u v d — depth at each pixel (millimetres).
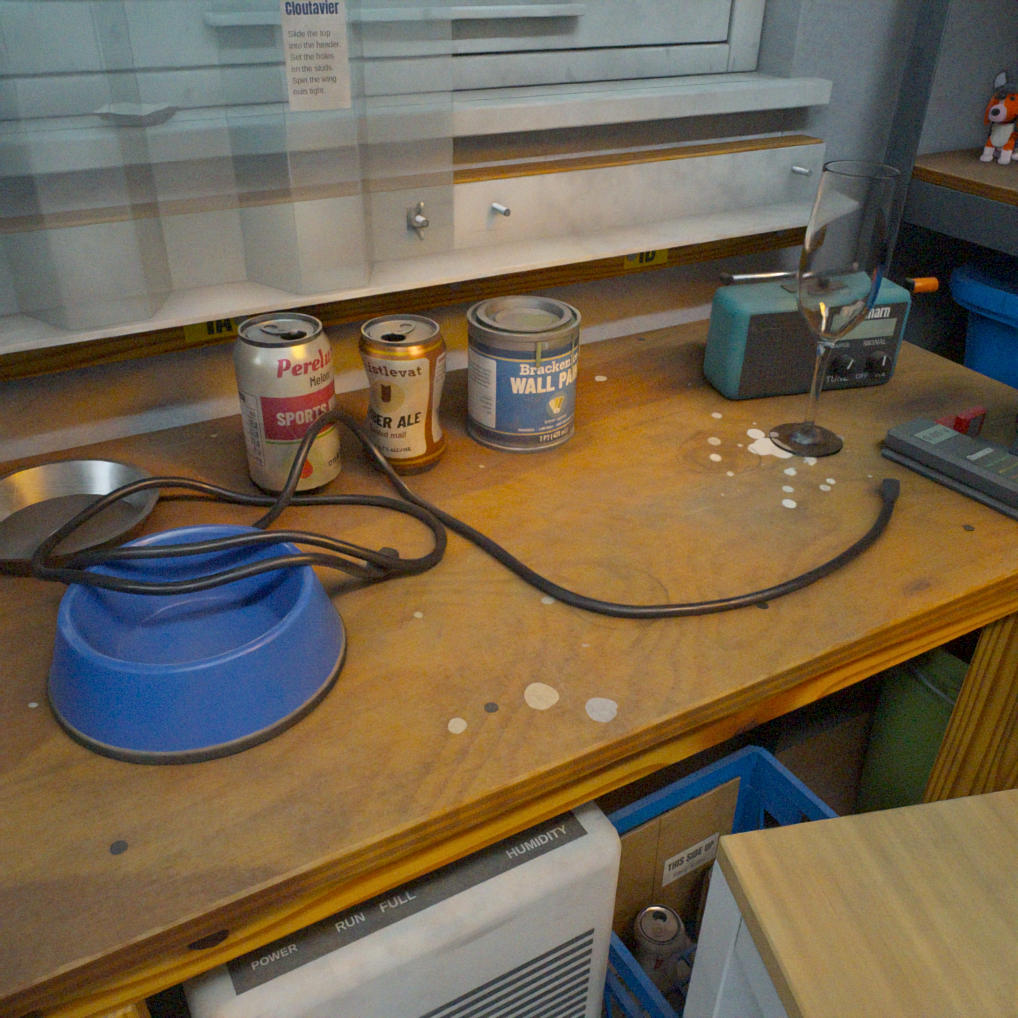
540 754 482
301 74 617
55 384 720
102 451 740
